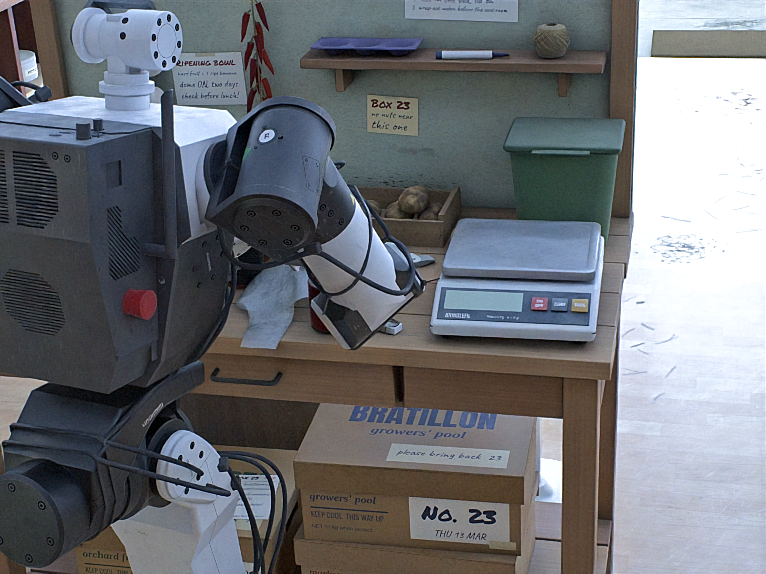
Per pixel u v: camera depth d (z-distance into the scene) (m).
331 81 2.519
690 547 2.951
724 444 3.329
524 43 2.402
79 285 1.368
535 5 2.368
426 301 2.193
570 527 2.150
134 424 1.509
